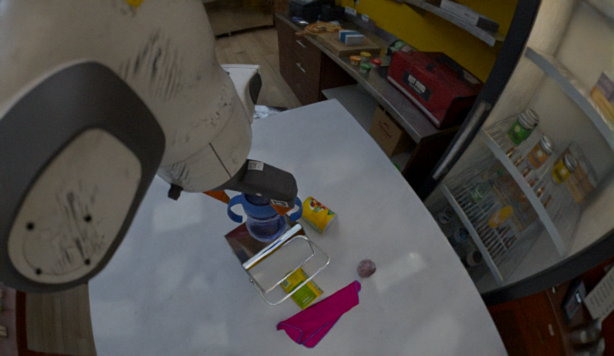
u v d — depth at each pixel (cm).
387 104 98.0
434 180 76.3
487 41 53.3
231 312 54.8
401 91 101.3
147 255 64.5
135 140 7.0
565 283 34.6
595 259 14.1
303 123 100.0
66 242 5.3
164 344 47.2
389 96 100.3
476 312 46.7
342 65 124.1
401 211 71.9
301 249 51.9
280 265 49.7
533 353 34.0
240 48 350.3
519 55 30.2
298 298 51.8
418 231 66.9
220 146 13.5
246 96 16.5
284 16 189.5
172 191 14.8
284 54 223.9
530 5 20.3
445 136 91.1
